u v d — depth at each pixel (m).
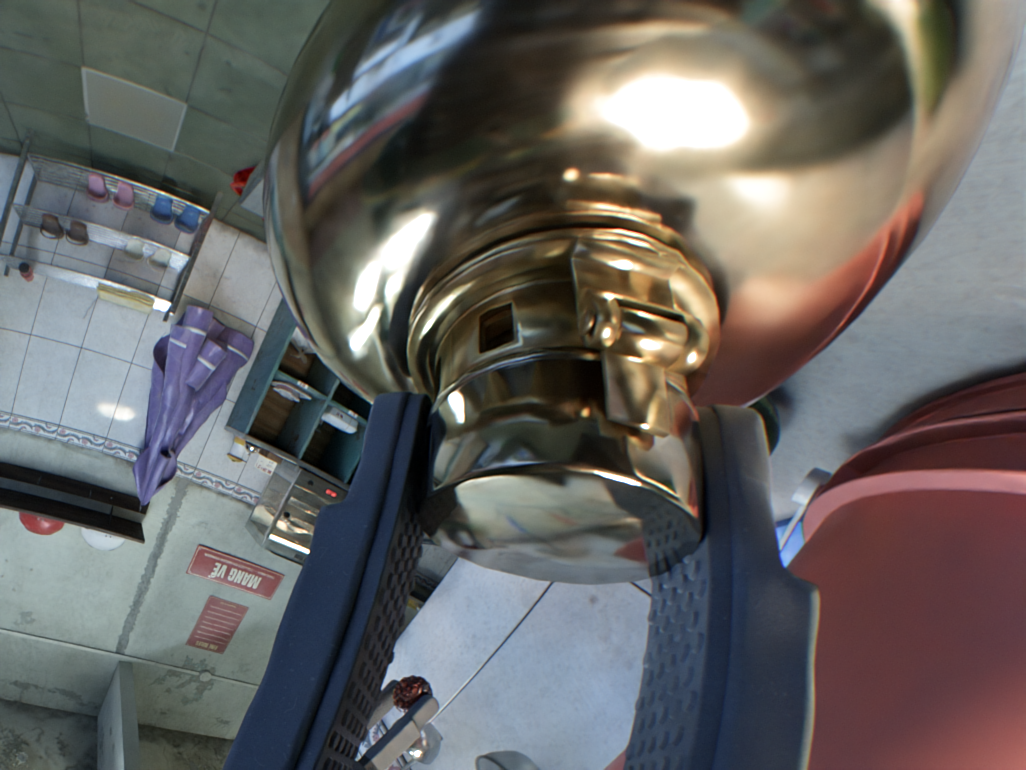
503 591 0.444
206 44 0.310
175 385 1.545
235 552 2.348
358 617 0.059
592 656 0.319
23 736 2.819
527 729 0.389
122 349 1.543
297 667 0.063
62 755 2.821
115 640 2.729
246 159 0.678
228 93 0.435
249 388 1.593
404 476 0.058
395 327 0.054
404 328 0.053
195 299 1.397
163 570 2.400
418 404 0.059
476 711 0.466
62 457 1.884
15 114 0.614
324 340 0.069
